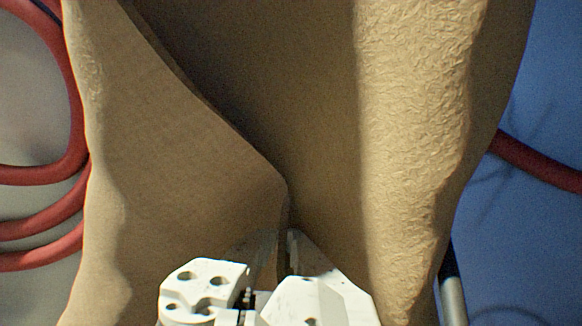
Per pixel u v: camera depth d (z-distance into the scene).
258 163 0.160
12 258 0.243
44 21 0.219
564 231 0.218
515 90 0.210
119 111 0.131
